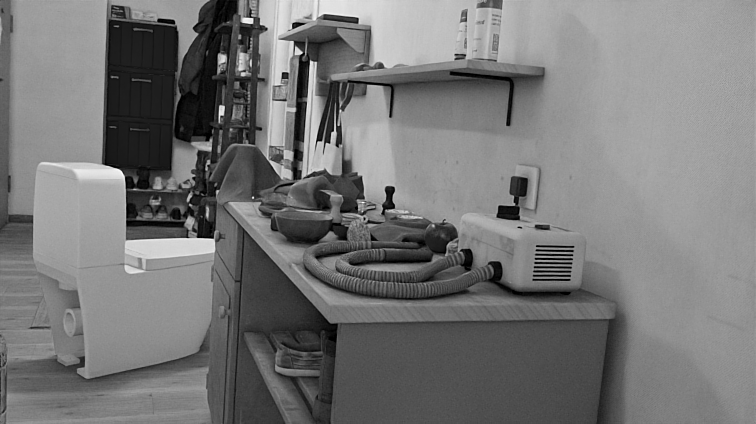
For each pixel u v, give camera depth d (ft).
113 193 8.439
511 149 5.173
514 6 5.197
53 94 18.584
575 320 3.886
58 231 8.511
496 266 3.963
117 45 18.998
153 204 19.152
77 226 8.187
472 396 3.760
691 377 3.485
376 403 3.598
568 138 4.513
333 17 8.163
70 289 8.669
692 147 3.526
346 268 3.965
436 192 6.385
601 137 4.201
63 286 8.683
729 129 3.314
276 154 13.029
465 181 5.851
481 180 5.591
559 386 3.917
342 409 3.547
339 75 7.367
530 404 3.877
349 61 8.801
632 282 3.907
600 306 3.882
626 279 3.954
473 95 5.765
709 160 3.421
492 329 3.738
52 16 18.317
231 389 6.474
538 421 3.908
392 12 7.596
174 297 9.293
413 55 7.000
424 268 4.060
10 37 18.045
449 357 3.686
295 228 4.888
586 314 3.862
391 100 7.478
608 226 4.115
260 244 5.187
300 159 9.755
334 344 4.542
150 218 19.268
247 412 6.541
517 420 3.866
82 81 18.747
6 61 17.561
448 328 3.660
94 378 8.746
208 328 10.065
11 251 15.283
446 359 3.682
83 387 8.451
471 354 3.722
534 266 3.852
